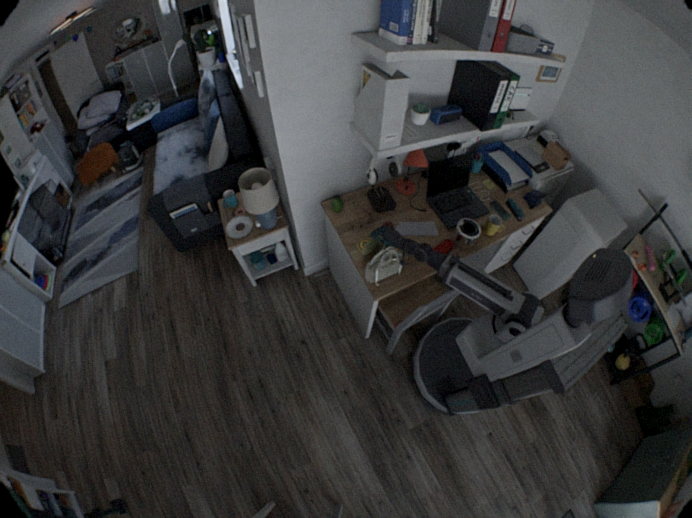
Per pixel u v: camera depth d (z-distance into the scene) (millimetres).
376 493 1344
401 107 977
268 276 2143
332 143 1302
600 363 1717
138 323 1869
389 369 1786
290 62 892
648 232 1377
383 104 941
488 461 1420
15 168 1626
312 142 1246
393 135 1080
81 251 2207
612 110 1332
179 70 3934
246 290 2073
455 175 1559
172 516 1109
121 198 2611
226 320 1936
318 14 774
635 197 1417
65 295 1918
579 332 549
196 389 1649
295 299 2047
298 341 1878
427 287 1619
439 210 1536
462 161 1511
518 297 977
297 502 1297
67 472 1016
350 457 1473
